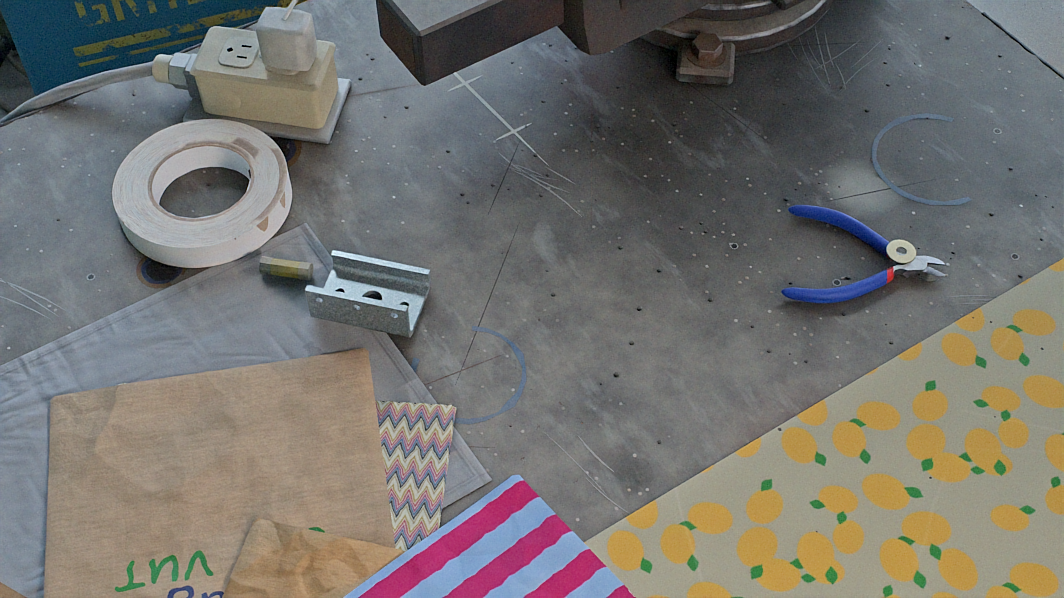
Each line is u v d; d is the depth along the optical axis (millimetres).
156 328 1080
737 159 1179
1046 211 1142
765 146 1187
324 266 1114
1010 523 976
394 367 1057
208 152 1165
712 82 1226
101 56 2043
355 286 1096
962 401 1035
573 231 1135
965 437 1017
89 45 2022
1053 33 2639
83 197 1160
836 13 1282
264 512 983
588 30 1176
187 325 1082
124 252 1126
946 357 1058
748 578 953
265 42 1145
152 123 1209
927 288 1097
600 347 1067
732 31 1237
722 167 1174
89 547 969
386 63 1250
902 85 1227
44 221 1145
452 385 1048
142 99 1226
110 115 1215
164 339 1074
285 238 1132
